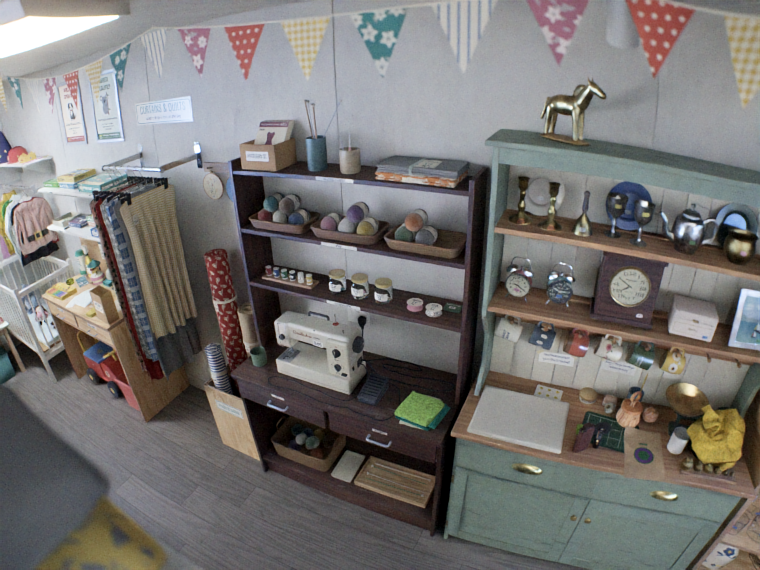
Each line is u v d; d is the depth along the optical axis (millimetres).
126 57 1293
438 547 2057
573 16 770
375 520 2224
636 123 1328
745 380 1449
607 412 1678
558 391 1837
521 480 1670
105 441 2637
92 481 358
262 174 1823
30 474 321
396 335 2161
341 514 2261
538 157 1315
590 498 1576
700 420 1422
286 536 2124
